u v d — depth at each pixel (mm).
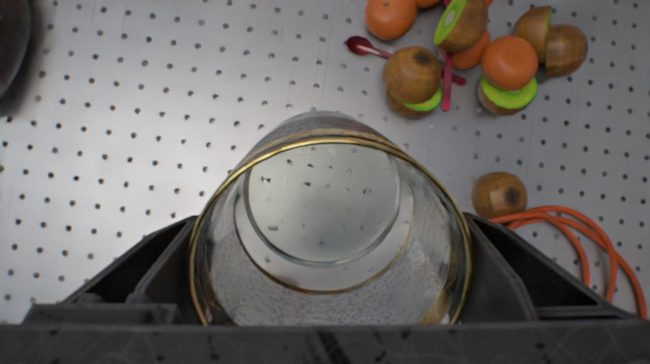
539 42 385
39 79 394
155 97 401
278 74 411
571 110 433
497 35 430
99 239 391
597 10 441
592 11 440
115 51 400
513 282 83
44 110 393
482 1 342
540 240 423
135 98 400
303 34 415
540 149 428
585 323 52
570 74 407
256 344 51
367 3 396
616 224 431
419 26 424
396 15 380
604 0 442
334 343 51
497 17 431
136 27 403
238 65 409
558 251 424
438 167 419
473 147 423
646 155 438
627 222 432
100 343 52
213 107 405
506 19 432
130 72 400
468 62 394
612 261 417
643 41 443
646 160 438
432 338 52
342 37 418
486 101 397
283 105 410
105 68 399
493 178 400
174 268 100
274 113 409
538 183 426
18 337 52
